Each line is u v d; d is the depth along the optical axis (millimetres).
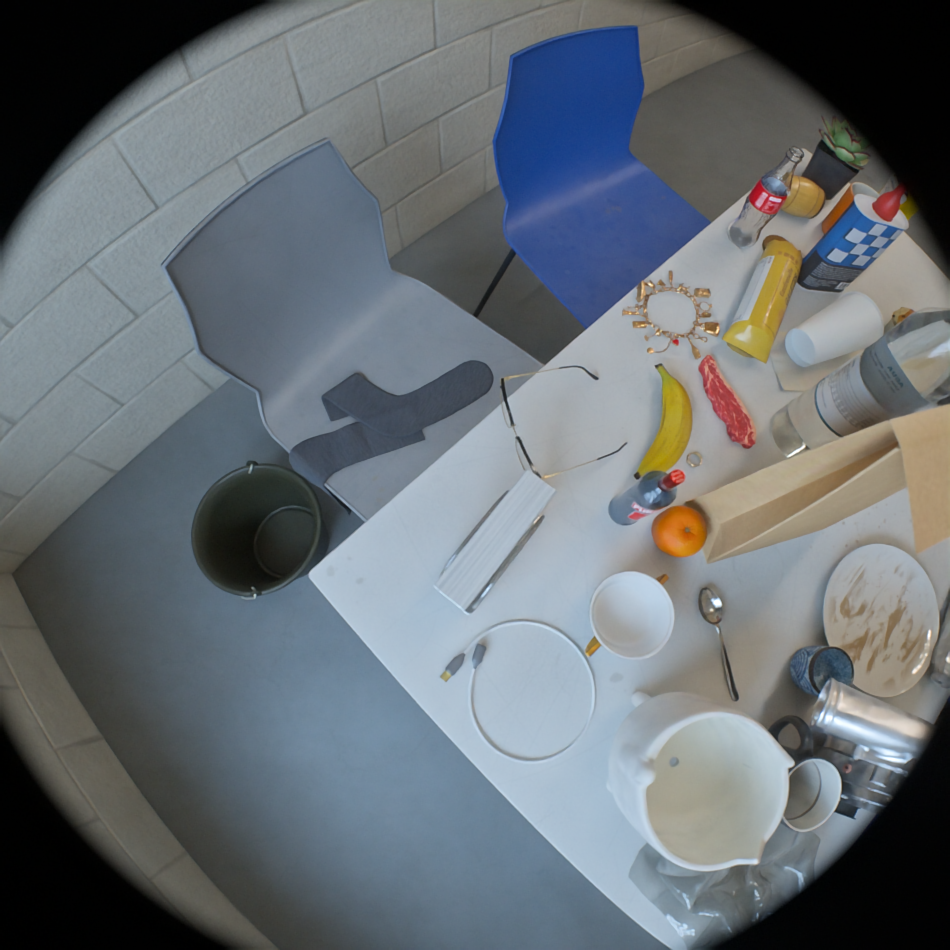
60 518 1269
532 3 1066
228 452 1358
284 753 1132
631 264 1014
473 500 572
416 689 511
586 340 636
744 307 603
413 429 890
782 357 631
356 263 877
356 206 783
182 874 964
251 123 874
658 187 1060
